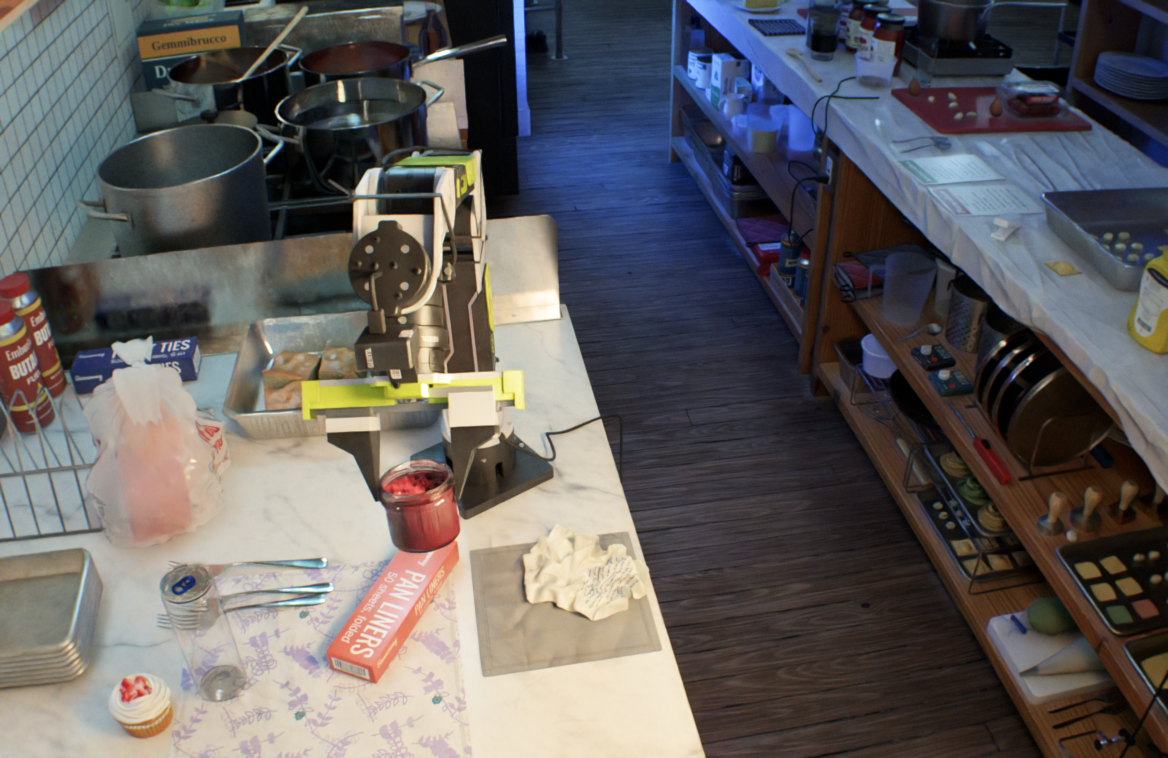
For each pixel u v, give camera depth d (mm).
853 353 2976
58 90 1820
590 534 1290
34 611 1104
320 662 1119
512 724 1054
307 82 2153
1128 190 2025
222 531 1294
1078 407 2035
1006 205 2094
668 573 2521
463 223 1091
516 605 1191
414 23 3233
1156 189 2036
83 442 1446
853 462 2862
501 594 1206
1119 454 2153
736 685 2234
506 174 4146
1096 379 1610
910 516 2508
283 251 1606
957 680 2223
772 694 2211
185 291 1612
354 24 2511
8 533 1283
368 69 2333
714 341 3378
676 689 1090
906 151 2325
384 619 1132
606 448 1431
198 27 2273
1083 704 1998
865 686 2221
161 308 1621
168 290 1606
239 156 1777
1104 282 1830
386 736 1039
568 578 1223
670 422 3022
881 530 2633
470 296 1162
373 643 1103
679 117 4476
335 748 1025
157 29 2256
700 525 2661
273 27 2471
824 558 2554
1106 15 3756
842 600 2436
